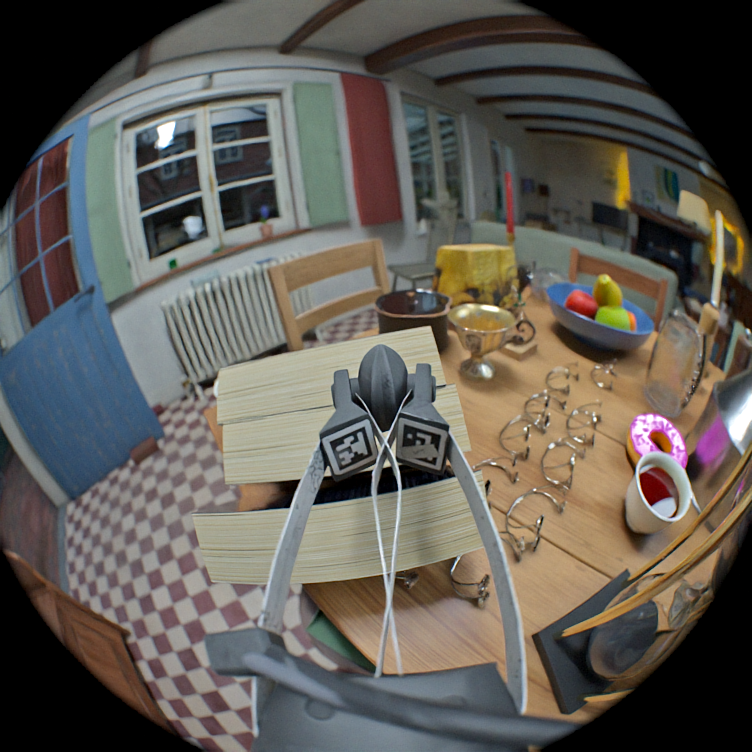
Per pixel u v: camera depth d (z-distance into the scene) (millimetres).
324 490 205
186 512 1051
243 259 1831
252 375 215
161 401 1759
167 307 1438
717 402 136
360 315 2664
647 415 237
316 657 571
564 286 526
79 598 460
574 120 2046
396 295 499
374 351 125
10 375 533
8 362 508
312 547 139
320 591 188
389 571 137
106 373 1114
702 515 59
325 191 1921
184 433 1518
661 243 2921
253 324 1900
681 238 2410
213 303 1652
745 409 81
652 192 2234
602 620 70
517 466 269
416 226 2822
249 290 1836
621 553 152
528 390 366
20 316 546
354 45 1155
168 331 1654
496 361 433
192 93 894
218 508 159
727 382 129
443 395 196
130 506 1040
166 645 487
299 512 83
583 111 1686
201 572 810
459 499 146
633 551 147
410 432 104
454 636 144
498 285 518
